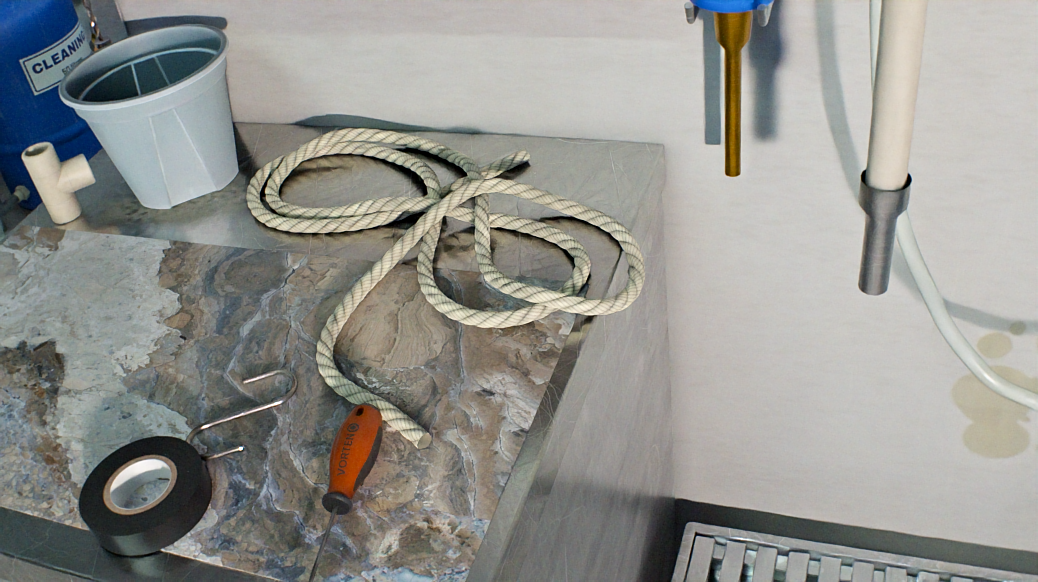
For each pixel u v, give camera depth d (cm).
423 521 54.4
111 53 85.2
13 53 229.5
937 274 81.9
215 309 72.1
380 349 66.2
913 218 79.2
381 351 66.1
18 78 233.3
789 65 74.1
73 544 56.2
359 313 69.5
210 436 61.7
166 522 54.2
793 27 72.0
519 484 55.8
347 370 65.0
